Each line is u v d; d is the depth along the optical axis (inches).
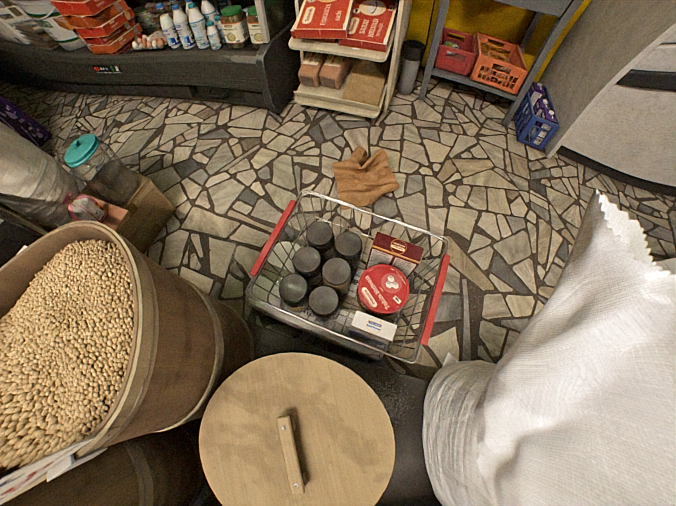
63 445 9.48
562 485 8.61
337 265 26.68
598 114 36.63
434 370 32.74
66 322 11.66
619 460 7.94
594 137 40.44
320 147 49.82
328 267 26.60
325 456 16.50
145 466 15.89
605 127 37.82
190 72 46.84
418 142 50.29
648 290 7.48
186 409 16.32
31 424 10.05
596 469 8.20
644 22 29.03
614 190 45.98
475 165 47.82
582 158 47.64
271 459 16.35
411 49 46.68
